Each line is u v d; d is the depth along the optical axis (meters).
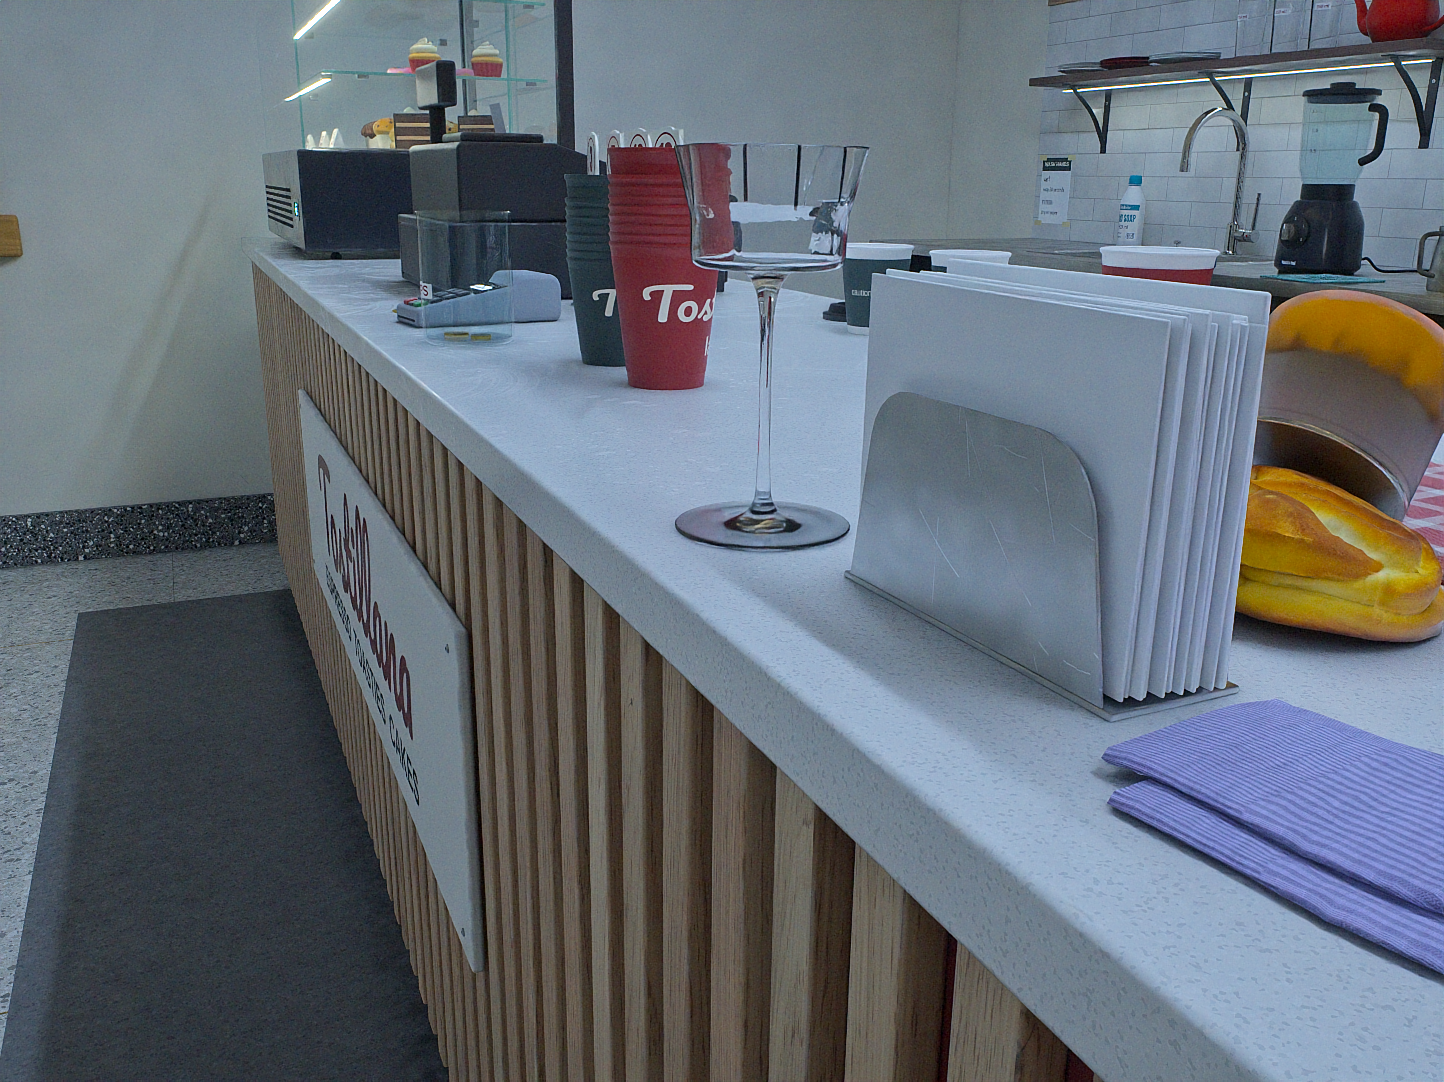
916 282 0.460
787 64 4.046
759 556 0.546
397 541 1.221
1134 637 0.382
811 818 0.441
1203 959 0.267
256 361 3.621
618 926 0.708
